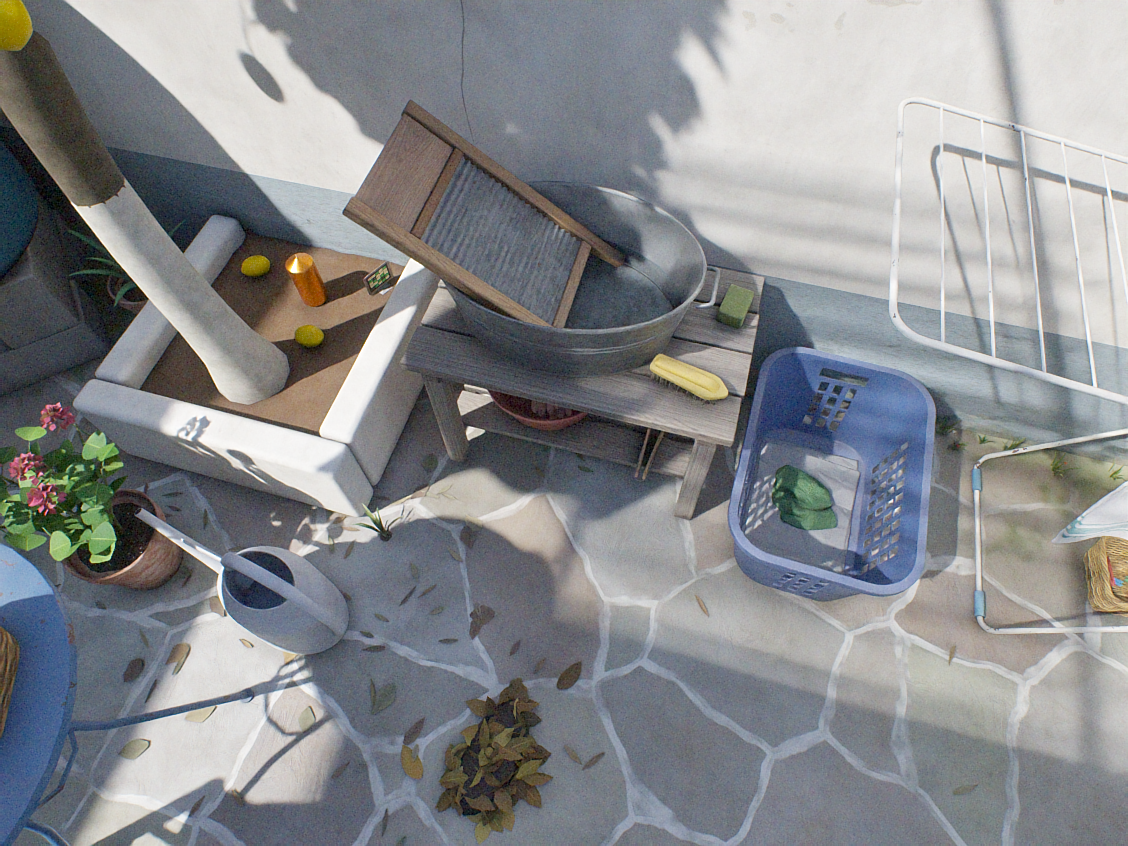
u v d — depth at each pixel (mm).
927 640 1610
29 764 851
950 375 1727
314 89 1531
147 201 2055
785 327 1750
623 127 1396
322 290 1858
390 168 1274
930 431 1567
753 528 1746
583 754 1502
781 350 1685
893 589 1388
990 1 1034
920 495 1492
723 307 1479
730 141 1355
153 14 1480
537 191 1472
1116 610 1596
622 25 1222
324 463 1573
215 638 1638
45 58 1048
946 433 1882
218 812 1456
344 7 1342
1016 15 1040
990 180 1271
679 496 1673
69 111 1109
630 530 1757
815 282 1597
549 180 1564
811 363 1698
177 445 1685
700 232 1568
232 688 1581
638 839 1420
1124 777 1460
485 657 1607
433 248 1282
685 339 1489
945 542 1728
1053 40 1053
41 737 866
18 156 2044
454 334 1499
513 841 1422
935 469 1829
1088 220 1282
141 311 1806
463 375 1445
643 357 1412
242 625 1491
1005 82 1123
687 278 1415
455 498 1809
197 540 1762
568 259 1463
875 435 1779
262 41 1462
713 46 1209
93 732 1537
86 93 1740
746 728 1522
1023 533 1735
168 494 1825
